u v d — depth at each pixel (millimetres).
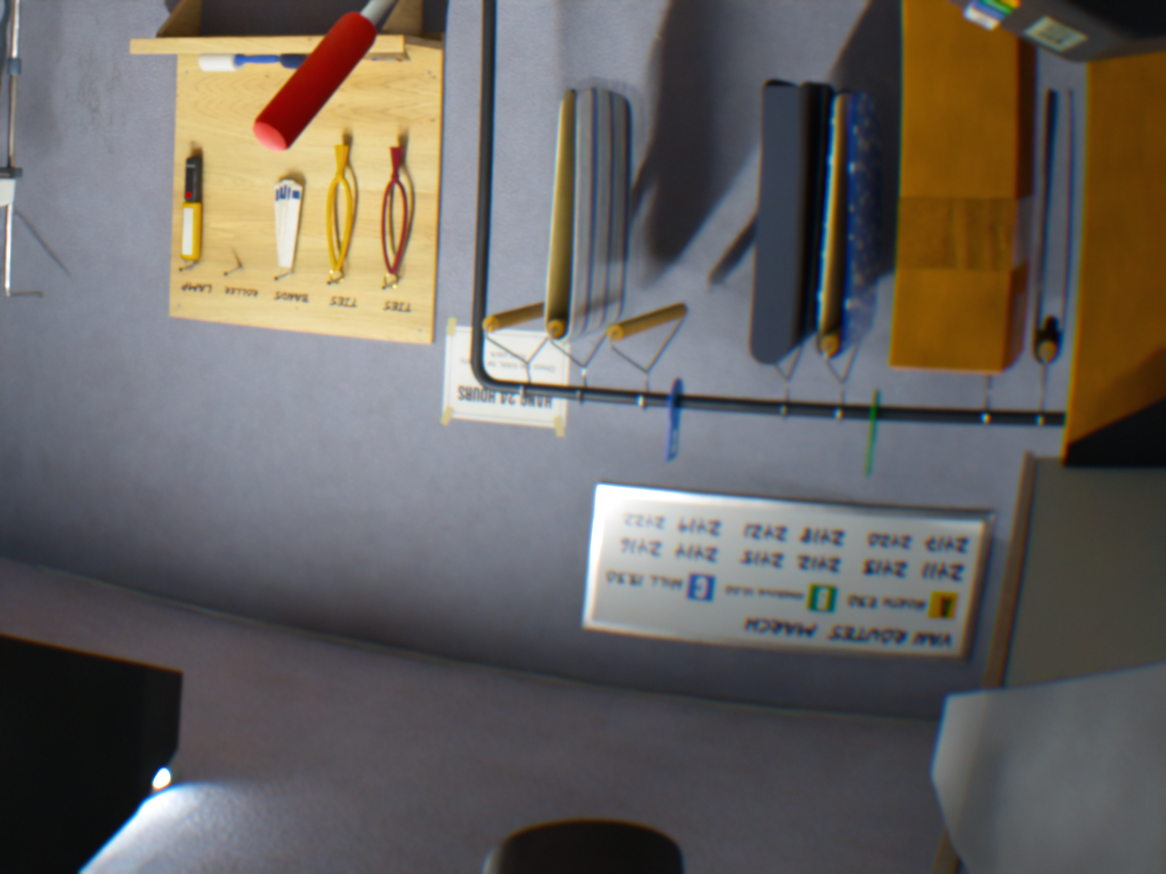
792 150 2221
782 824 2053
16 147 3939
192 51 3356
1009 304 823
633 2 2952
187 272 3556
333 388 3313
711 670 2693
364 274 3267
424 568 3129
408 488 3174
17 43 3582
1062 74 2379
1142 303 765
